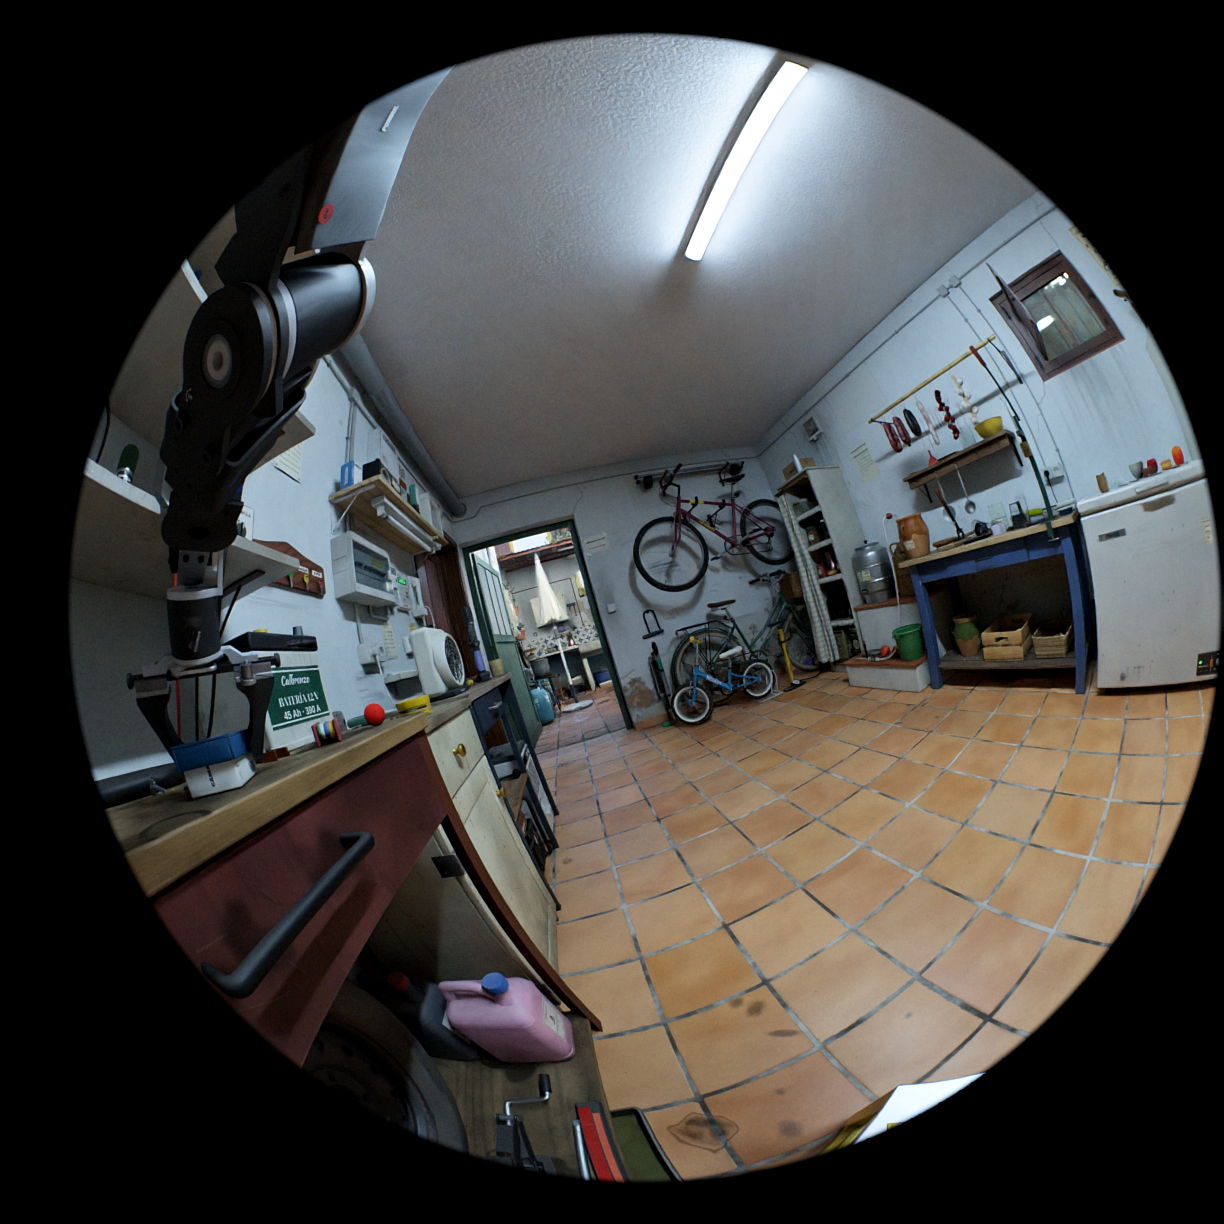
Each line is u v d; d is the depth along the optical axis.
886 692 1.984
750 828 1.208
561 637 6.552
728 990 0.487
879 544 2.476
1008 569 1.408
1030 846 0.388
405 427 1.540
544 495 3.111
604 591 3.145
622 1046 0.349
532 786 1.413
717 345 1.857
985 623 1.655
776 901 0.768
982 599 1.652
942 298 1.048
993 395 1.109
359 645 0.979
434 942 0.427
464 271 0.871
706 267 1.181
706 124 0.331
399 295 0.827
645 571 2.881
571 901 0.989
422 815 0.352
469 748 0.814
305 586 0.714
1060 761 0.542
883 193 0.505
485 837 0.674
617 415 2.470
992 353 0.963
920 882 0.568
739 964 0.567
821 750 1.634
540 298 1.187
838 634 2.782
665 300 1.394
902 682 1.869
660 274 1.201
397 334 1.029
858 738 1.584
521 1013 0.296
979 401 1.224
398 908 0.424
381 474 1.076
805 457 2.982
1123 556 0.411
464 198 0.511
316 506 0.822
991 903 0.336
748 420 3.036
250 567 0.331
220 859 0.052
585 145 0.416
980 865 0.476
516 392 1.844
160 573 0.151
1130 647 0.396
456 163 0.332
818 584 2.784
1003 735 0.914
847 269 1.139
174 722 0.173
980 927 0.296
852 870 0.761
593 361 1.781
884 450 2.122
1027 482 1.115
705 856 1.115
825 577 2.722
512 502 3.040
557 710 5.132
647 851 1.246
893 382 1.781
